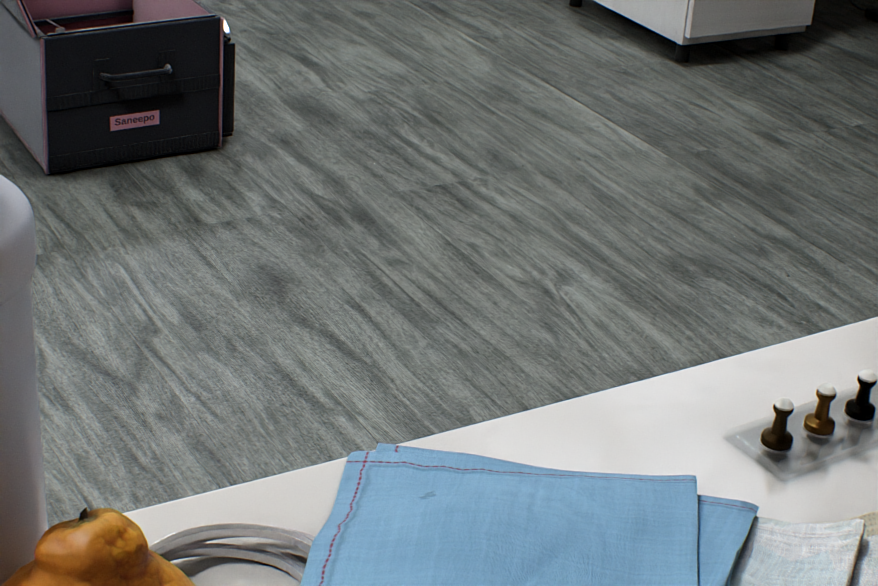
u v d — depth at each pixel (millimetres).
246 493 527
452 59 3257
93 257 2326
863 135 3051
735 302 2351
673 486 528
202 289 2261
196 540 487
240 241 2411
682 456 568
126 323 2154
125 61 2559
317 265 2357
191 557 493
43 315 2155
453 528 483
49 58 2484
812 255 2524
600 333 2232
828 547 494
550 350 2176
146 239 2394
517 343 2187
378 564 474
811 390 618
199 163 2672
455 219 2542
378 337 2173
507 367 2125
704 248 2515
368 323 2207
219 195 2559
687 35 3289
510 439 570
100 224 2429
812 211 2686
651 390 609
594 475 540
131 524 374
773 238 2572
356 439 1938
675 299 2345
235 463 1869
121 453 1868
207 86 2661
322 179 2647
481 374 2103
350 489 531
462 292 2313
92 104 2561
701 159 2861
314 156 2735
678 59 3361
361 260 2383
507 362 2138
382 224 2504
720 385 617
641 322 2271
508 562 470
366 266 2366
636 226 2571
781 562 491
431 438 567
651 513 506
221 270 2319
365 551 480
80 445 1875
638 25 3580
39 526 411
